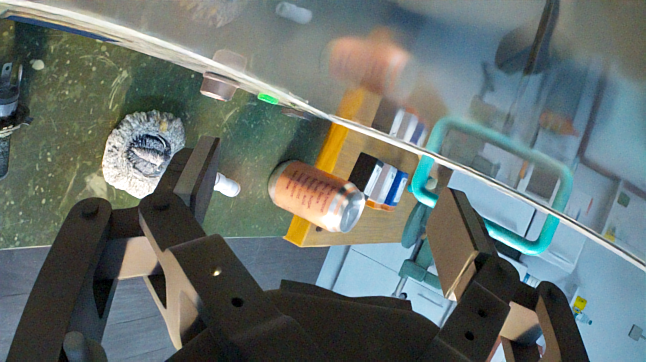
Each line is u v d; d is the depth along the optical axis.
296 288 0.094
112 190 0.331
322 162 0.625
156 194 0.100
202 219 0.129
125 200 0.350
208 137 0.127
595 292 2.487
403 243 1.111
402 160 0.845
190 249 0.083
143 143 0.316
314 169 0.518
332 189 0.493
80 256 0.079
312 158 0.596
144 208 0.095
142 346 1.605
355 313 0.092
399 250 2.500
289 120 0.505
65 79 0.232
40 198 0.265
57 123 0.247
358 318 0.091
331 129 0.613
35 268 0.996
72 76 0.236
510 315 0.120
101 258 0.095
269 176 0.530
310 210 0.506
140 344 1.588
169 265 0.085
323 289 0.096
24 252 0.938
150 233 0.091
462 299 0.095
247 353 0.068
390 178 0.738
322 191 0.495
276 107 0.471
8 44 0.170
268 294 0.090
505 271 0.115
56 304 0.070
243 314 0.076
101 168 0.309
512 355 0.123
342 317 0.090
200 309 0.077
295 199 0.512
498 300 0.099
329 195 0.491
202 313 0.077
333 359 0.082
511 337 0.126
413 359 0.087
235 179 0.476
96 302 0.095
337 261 2.755
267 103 0.454
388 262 2.537
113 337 1.429
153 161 0.332
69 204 0.295
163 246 0.089
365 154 0.663
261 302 0.079
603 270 2.448
